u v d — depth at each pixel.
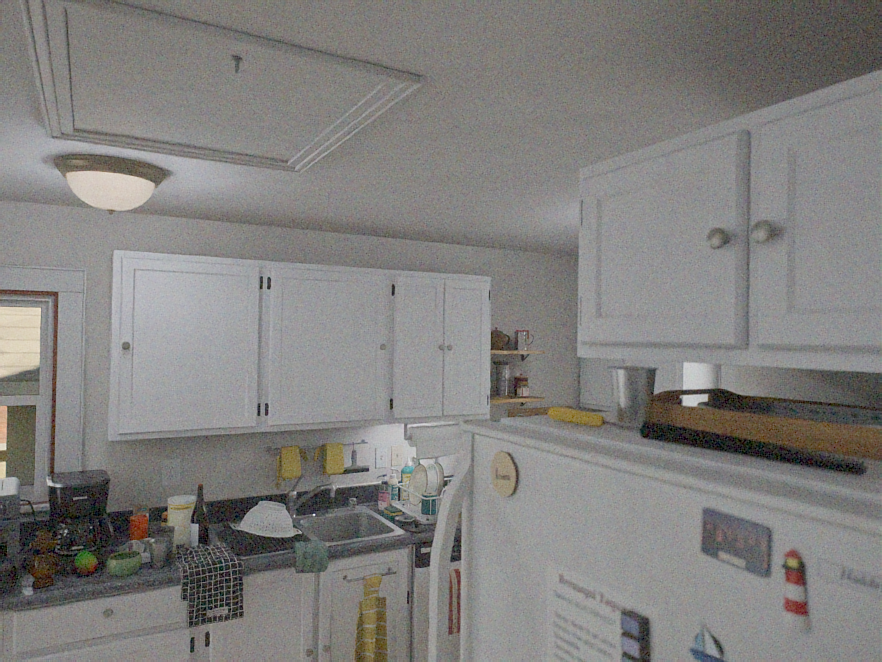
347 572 2.737
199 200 2.594
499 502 1.006
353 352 3.064
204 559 2.442
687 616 0.696
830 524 0.571
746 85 1.347
